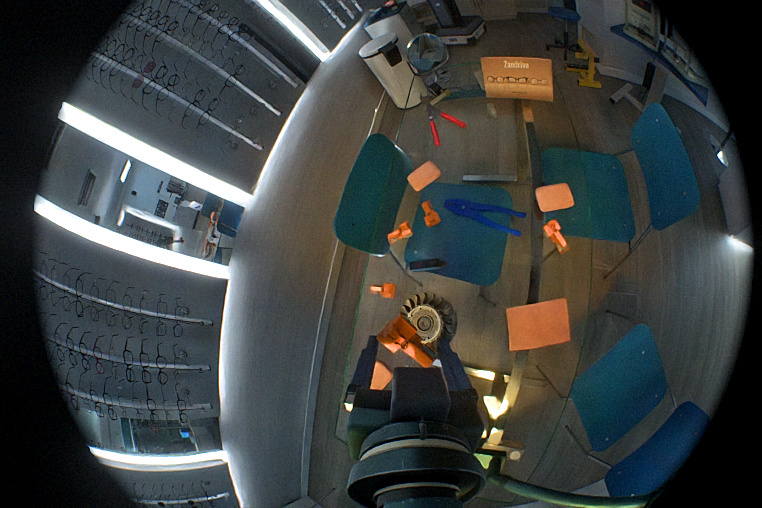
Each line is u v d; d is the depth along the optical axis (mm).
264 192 1064
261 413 1035
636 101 673
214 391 724
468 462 63
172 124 487
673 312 476
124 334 361
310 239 1401
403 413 95
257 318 1079
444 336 473
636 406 296
